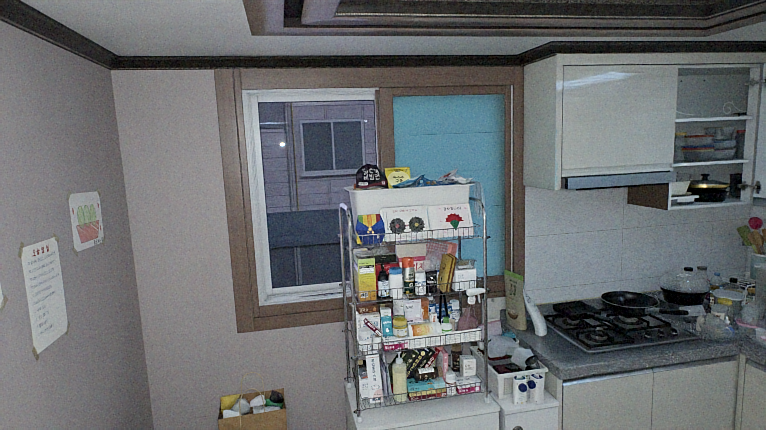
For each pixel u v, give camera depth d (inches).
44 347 53.65
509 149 98.82
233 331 92.30
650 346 87.73
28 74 54.60
